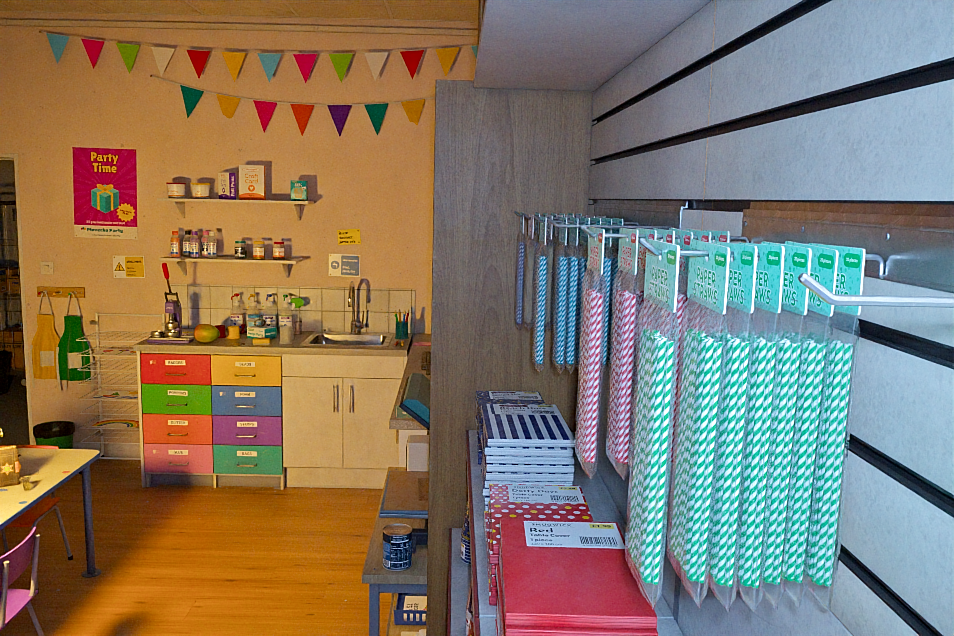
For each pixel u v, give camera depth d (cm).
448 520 222.2
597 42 142.5
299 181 513.1
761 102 91.4
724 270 59.5
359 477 505.8
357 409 492.8
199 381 487.9
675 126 127.5
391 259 538.0
